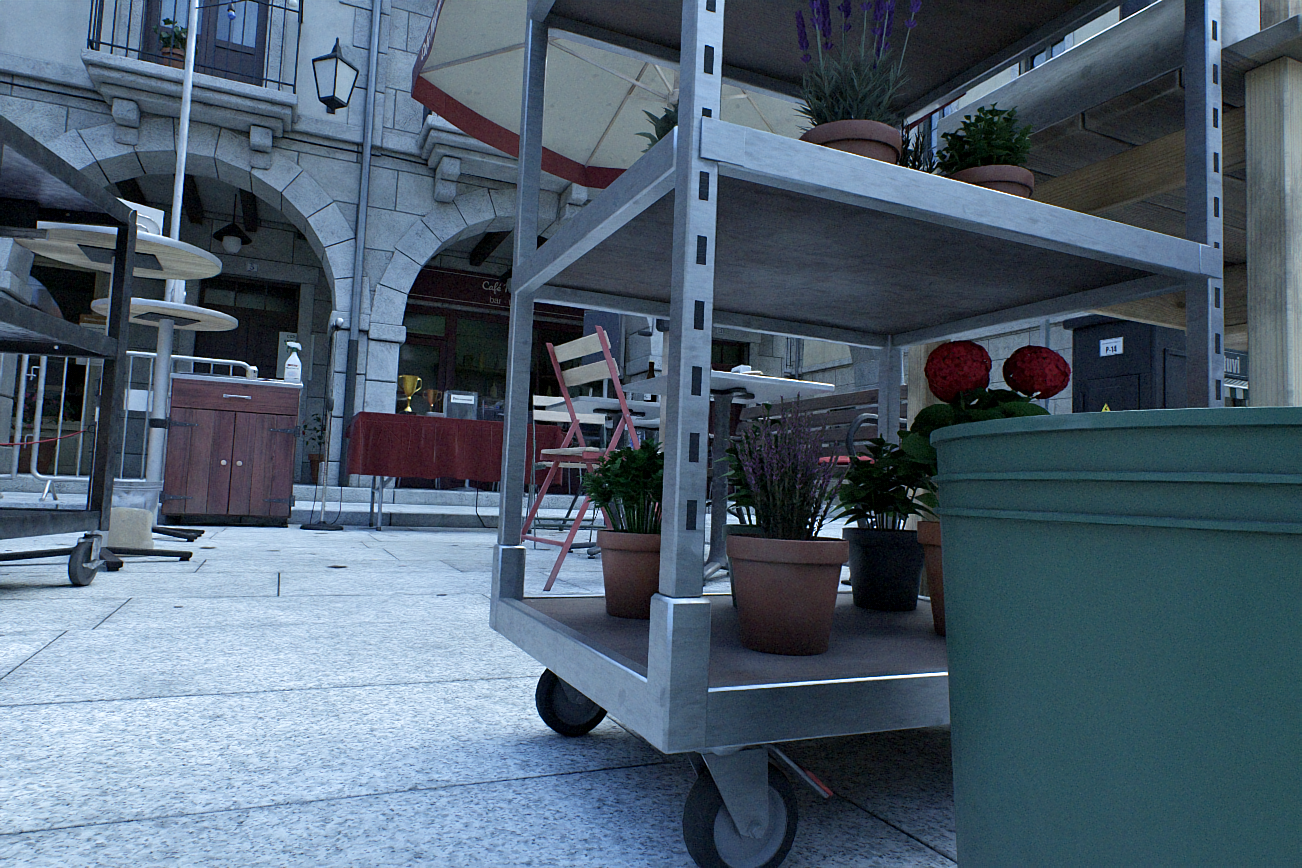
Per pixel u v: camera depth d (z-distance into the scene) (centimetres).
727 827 65.6
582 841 73.3
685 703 58.9
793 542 74.9
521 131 110.9
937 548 90.4
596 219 79.7
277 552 340.2
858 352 1134.8
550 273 96.6
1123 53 106.7
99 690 116.4
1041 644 40.4
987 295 106.0
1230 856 34.2
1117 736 37.2
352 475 807.2
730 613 101.7
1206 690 34.8
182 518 522.8
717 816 65.4
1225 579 34.6
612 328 591.7
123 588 217.9
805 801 85.3
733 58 122.2
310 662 139.7
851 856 72.6
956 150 94.6
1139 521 36.3
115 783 82.2
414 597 224.5
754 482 78.8
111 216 233.0
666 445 62.0
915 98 131.9
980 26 111.4
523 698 122.0
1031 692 40.9
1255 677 33.9
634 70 406.0
